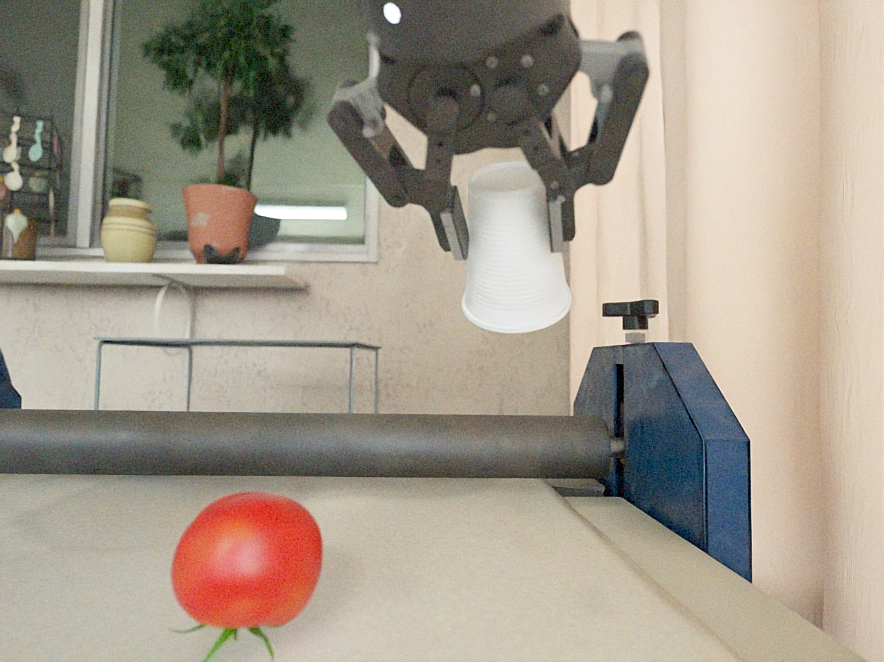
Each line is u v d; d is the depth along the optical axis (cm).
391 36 18.9
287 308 145.7
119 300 144.0
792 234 57.5
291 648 23.9
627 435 54.5
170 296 144.7
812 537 54.9
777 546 56.9
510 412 146.1
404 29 18.3
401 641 25.1
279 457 52.5
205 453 52.2
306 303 145.8
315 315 145.8
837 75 41.8
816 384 55.2
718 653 24.4
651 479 48.8
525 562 35.5
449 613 28.1
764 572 57.3
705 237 62.4
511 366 147.0
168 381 143.4
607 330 95.8
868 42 39.8
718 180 61.7
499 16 17.6
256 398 144.1
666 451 45.9
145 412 54.5
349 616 27.1
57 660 23.1
